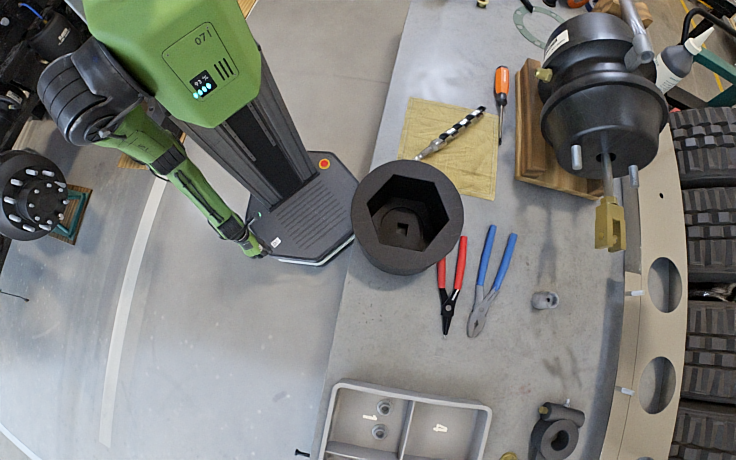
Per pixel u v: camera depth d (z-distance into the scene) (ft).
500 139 1.792
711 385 1.496
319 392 4.191
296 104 5.328
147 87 1.065
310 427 4.060
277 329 4.408
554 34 1.386
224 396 4.145
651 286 1.600
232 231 2.616
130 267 4.613
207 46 1.050
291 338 4.379
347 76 5.476
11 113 3.152
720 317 1.585
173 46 0.938
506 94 1.847
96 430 3.870
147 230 4.775
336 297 4.526
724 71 2.239
